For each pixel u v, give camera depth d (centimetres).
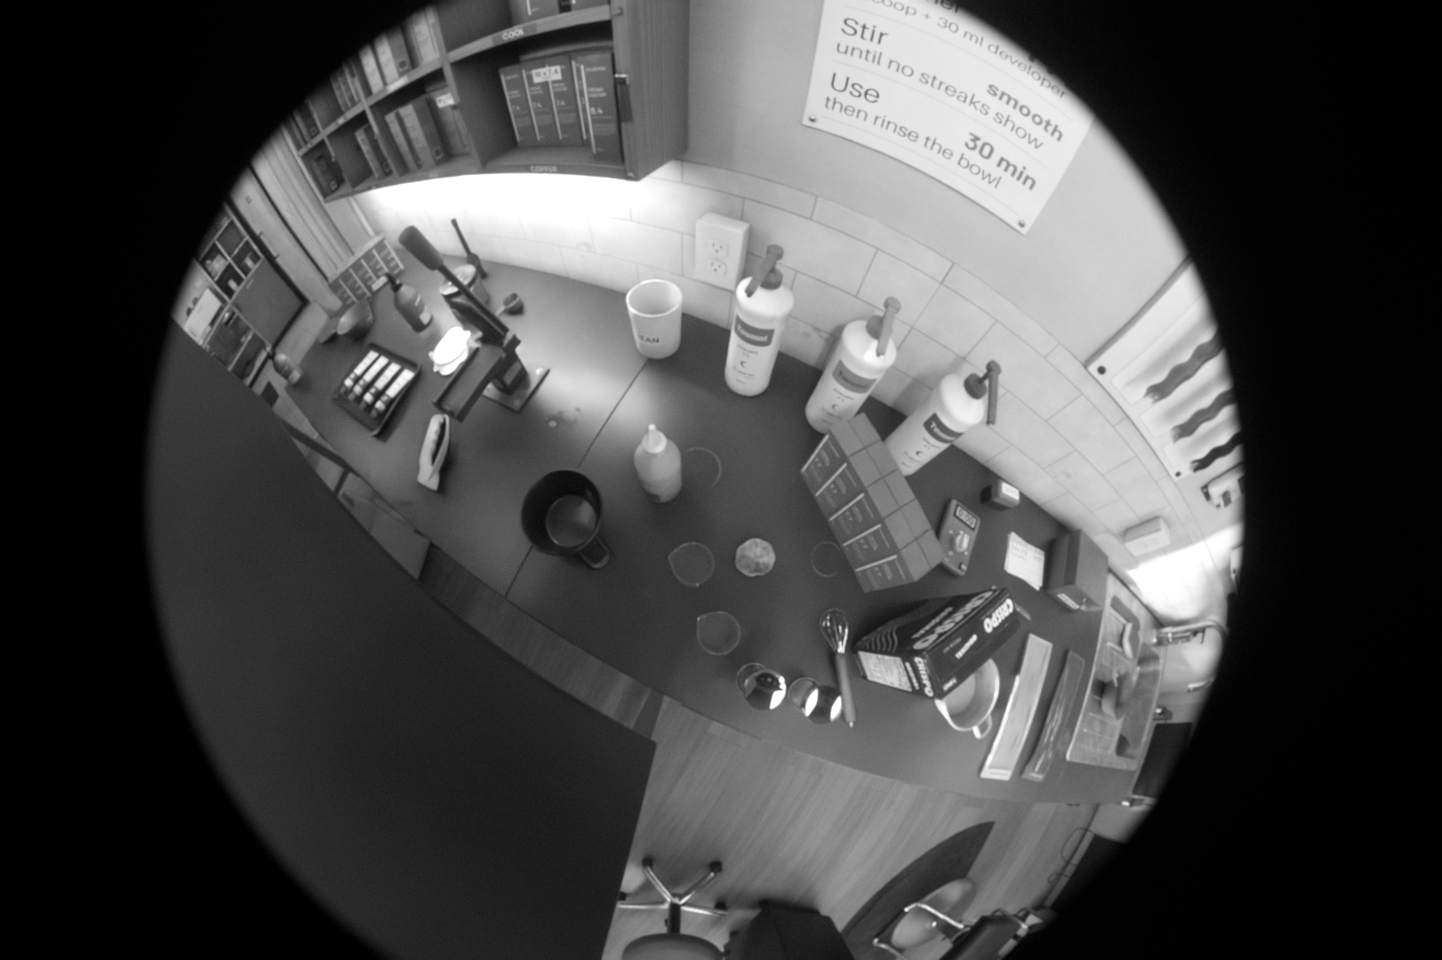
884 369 45.9
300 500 47.9
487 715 36.1
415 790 17.0
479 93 25.9
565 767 34.7
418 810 15.2
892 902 94.0
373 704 22.6
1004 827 102.1
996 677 45.9
